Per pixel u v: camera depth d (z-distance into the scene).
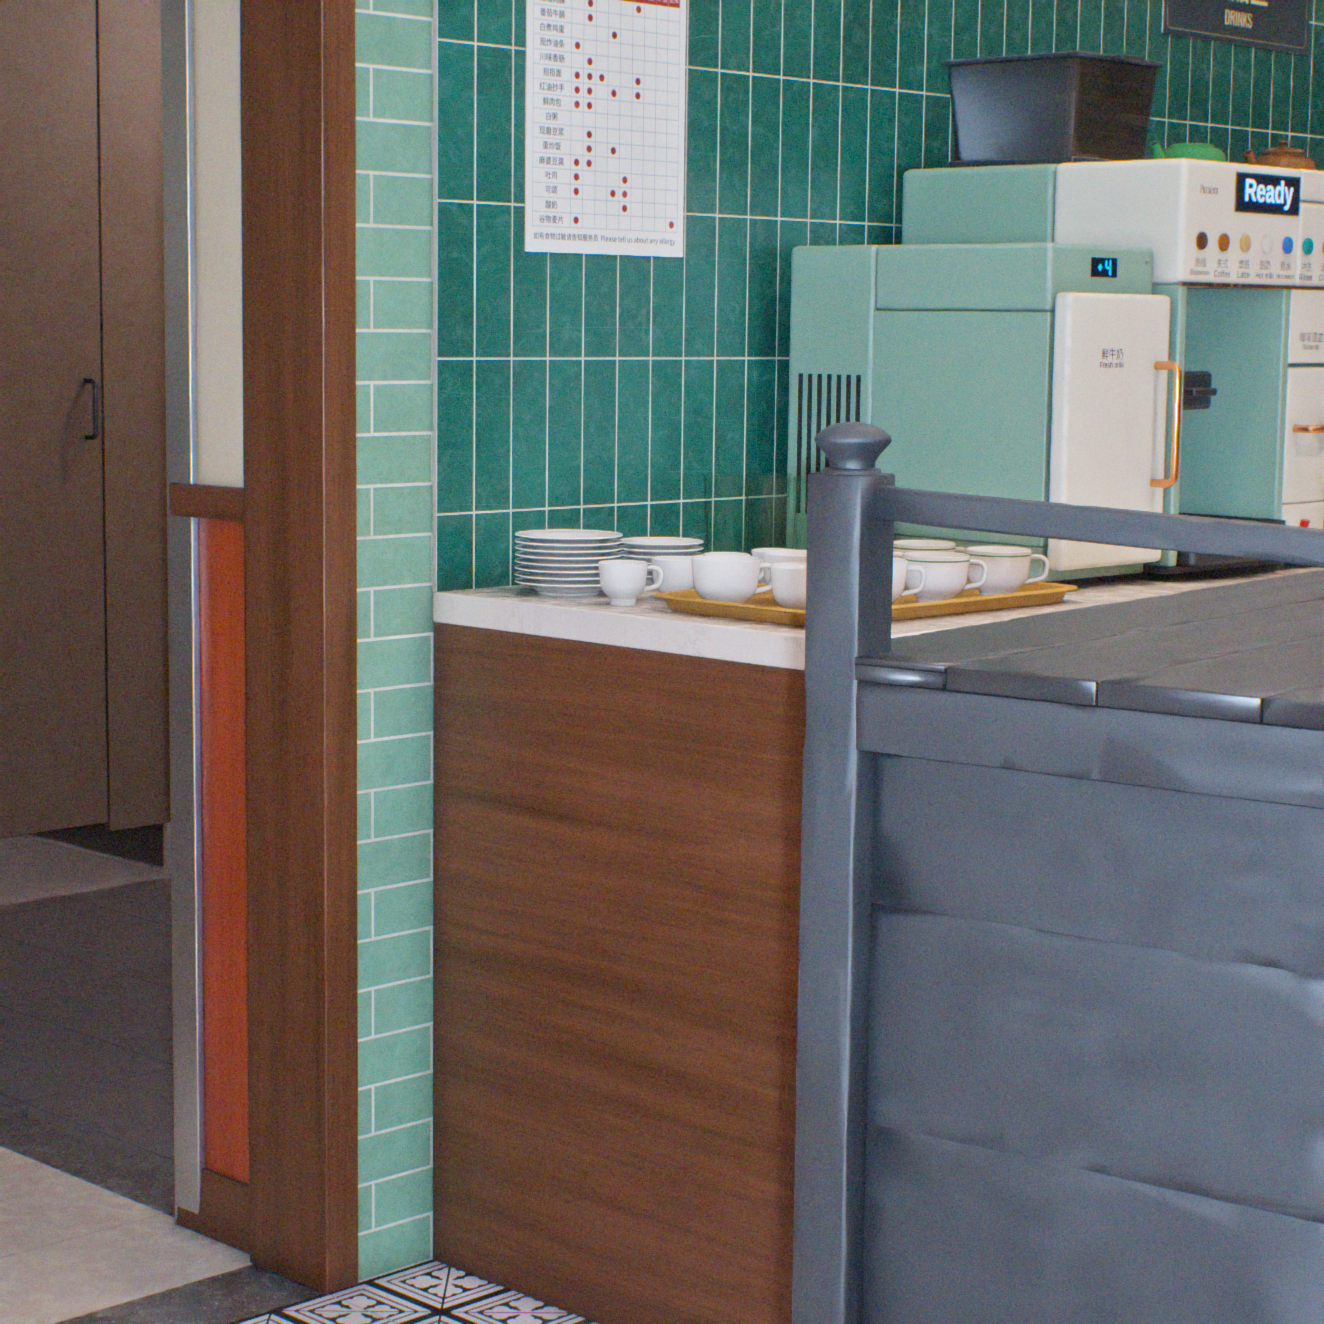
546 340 3.552
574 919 3.325
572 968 3.335
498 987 3.437
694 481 3.782
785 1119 3.101
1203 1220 1.346
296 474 3.344
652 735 3.201
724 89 3.746
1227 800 1.316
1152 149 4.324
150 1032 4.696
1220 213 3.697
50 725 5.763
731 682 3.102
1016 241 3.832
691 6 3.683
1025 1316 1.415
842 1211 1.459
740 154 3.782
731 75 3.753
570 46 3.526
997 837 1.397
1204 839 1.325
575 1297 3.383
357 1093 3.447
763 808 3.084
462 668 3.434
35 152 5.597
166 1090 4.346
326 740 3.352
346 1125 3.439
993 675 1.368
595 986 3.308
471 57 3.410
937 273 3.628
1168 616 1.637
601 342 3.624
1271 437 3.870
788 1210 3.109
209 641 3.560
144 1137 4.095
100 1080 4.398
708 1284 3.213
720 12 3.725
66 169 5.654
